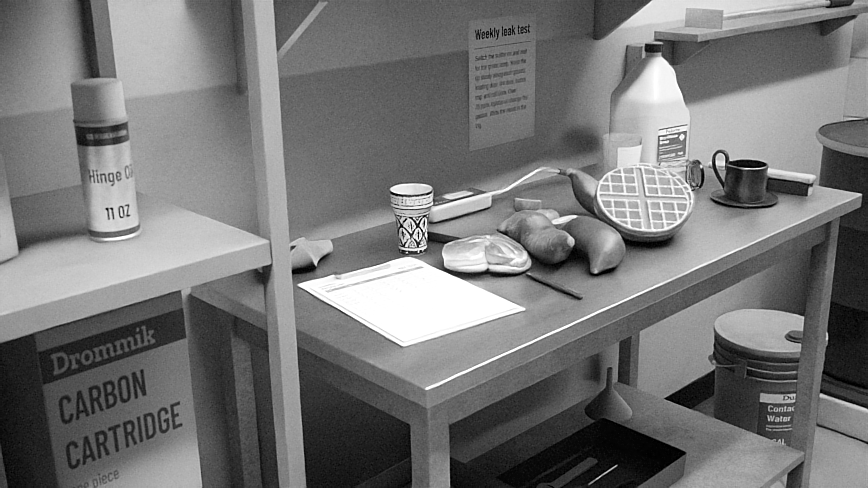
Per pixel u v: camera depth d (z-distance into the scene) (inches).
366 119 75.65
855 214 112.11
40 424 48.66
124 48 60.87
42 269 45.41
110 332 49.07
